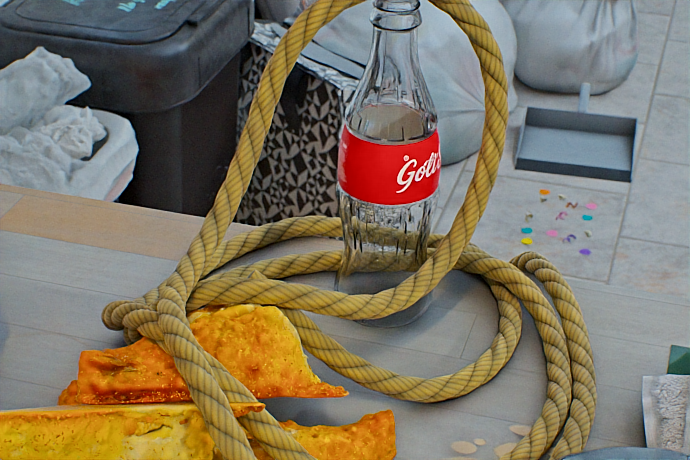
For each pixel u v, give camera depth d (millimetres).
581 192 2738
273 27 2369
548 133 2957
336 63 2218
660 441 600
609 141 2929
